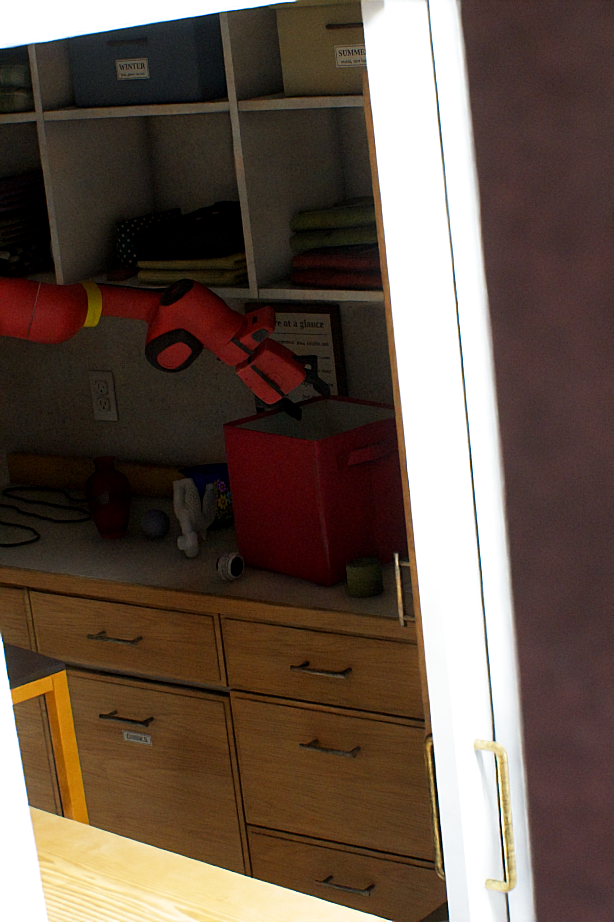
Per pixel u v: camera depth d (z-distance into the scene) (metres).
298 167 4.144
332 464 3.963
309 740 3.997
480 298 0.498
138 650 4.201
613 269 0.474
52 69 4.286
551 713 0.517
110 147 4.445
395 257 2.533
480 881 2.748
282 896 2.556
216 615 4.057
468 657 2.683
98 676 4.295
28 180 4.542
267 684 4.022
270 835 4.130
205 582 4.111
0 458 5.070
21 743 4.485
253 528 4.134
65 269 4.362
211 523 4.376
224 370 4.586
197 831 4.241
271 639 3.985
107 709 4.299
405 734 3.856
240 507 4.149
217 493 4.428
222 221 4.147
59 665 3.978
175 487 4.316
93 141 4.401
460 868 2.724
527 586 0.511
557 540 0.502
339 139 4.247
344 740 3.946
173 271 4.212
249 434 4.067
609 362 0.481
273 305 4.441
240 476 4.123
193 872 2.648
